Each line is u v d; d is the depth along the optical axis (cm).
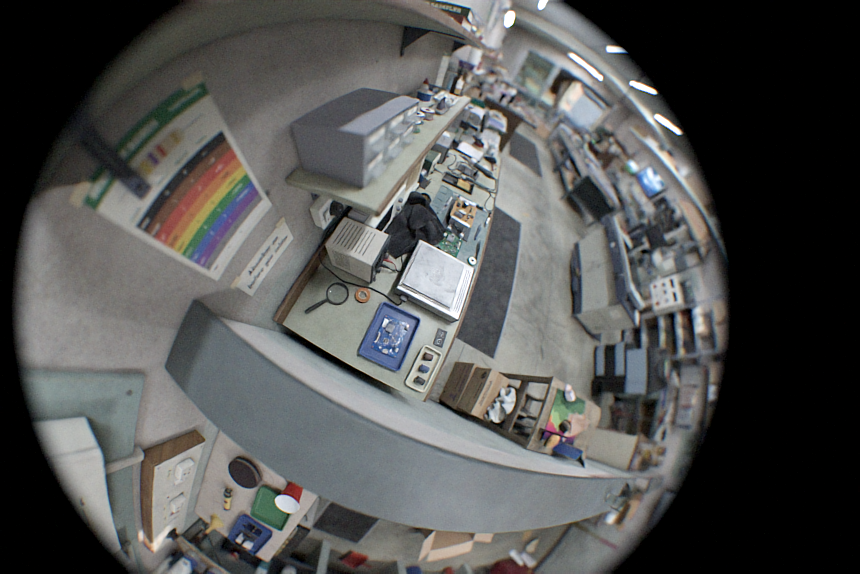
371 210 31.5
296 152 30.7
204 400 21.9
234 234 29.1
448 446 32.0
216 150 16.3
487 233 77.9
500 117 121.2
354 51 18.9
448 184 84.4
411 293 61.8
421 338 65.0
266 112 18.5
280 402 23.1
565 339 145.4
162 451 20.1
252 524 36.9
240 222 29.0
